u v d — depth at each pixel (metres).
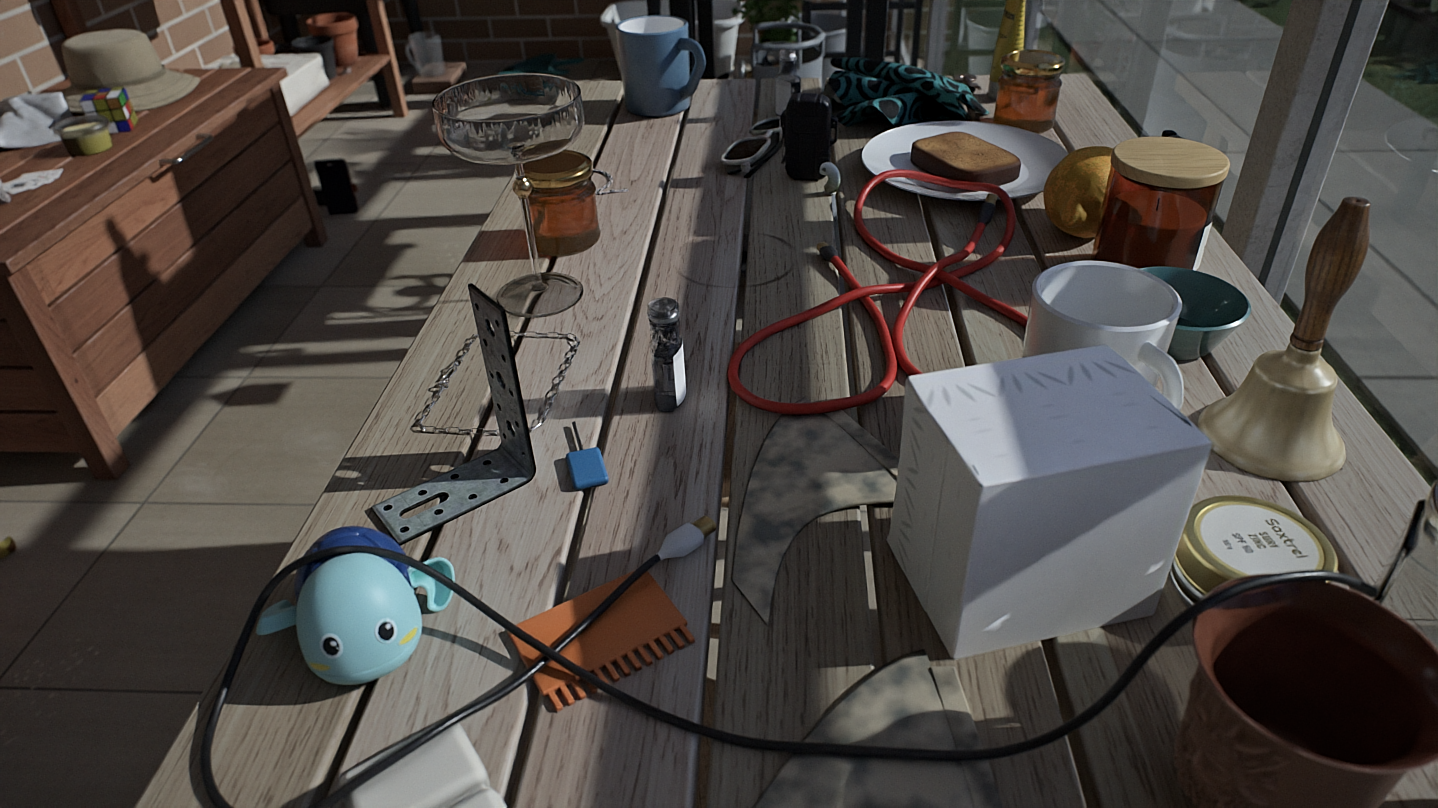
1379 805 0.355
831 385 0.651
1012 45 1.068
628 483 0.573
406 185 2.855
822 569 0.511
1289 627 0.390
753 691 0.448
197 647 1.427
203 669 1.393
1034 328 0.558
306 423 1.883
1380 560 0.504
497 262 0.816
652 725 0.435
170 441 1.849
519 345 0.707
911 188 0.883
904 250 0.811
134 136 1.928
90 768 1.264
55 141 1.919
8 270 1.486
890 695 0.438
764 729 0.431
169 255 1.912
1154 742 0.420
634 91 1.086
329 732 0.437
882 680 0.446
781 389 0.649
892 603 0.490
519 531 0.542
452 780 0.392
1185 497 0.430
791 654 0.465
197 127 1.961
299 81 2.768
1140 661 0.375
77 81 2.057
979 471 0.402
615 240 0.843
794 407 0.612
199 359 2.090
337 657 0.434
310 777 0.418
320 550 0.463
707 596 0.498
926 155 0.924
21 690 1.372
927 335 0.699
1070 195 0.780
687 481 0.573
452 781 0.391
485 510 0.557
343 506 0.564
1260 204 0.824
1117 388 0.447
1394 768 0.317
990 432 0.423
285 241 2.357
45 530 1.650
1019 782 0.406
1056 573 0.440
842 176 0.945
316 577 0.442
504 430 0.585
